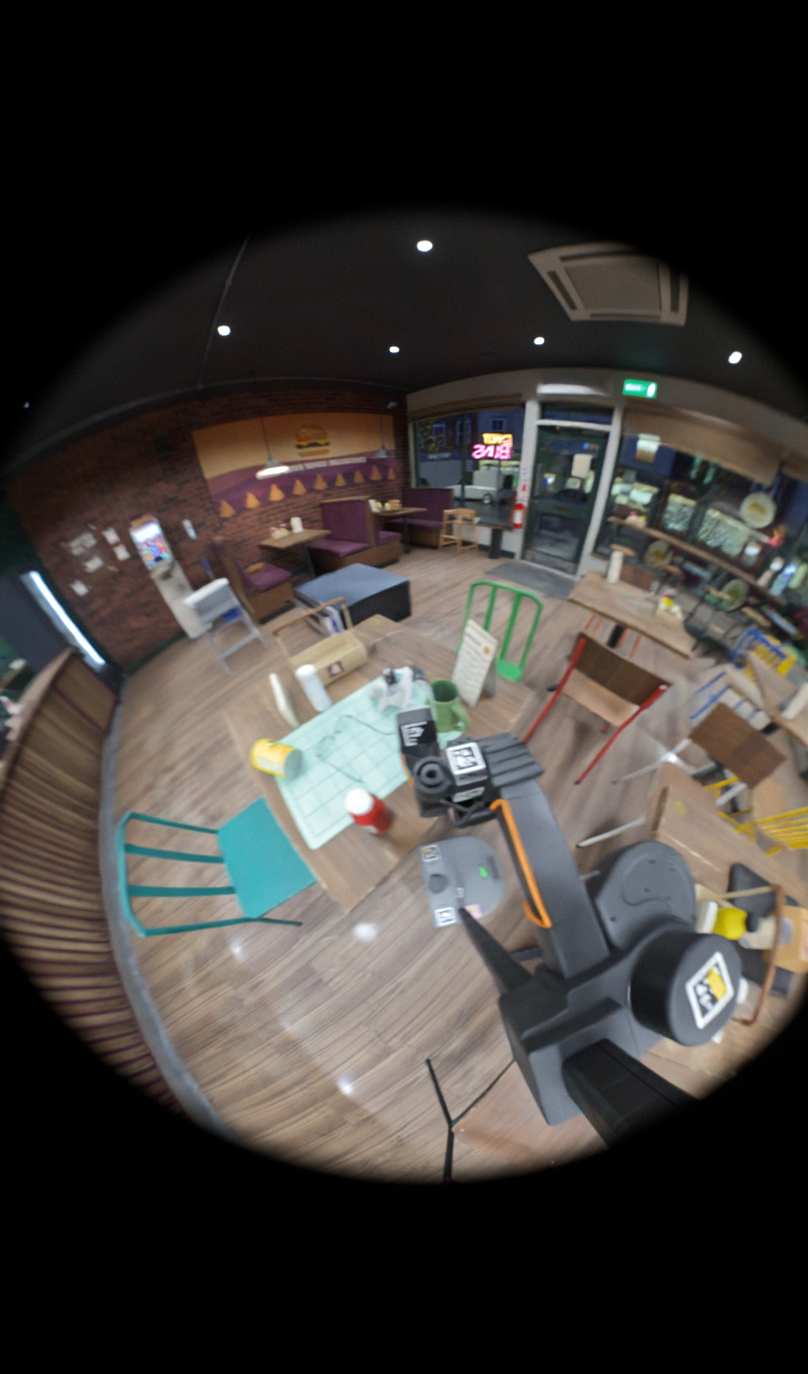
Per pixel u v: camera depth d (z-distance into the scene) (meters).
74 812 0.611
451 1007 0.529
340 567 3.029
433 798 0.251
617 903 0.135
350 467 3.036
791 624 1.835
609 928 0.123
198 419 1.221
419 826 0.438
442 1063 0.348
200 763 1.293
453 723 0.549
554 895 0.150
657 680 0.635
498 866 0.856
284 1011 0.460
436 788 0.241
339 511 2.922
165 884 0.734
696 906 0.108
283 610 2.600
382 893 0.877
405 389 2.311
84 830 0.620
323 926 0.759
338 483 3.085
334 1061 0.328
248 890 0.528
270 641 2.230
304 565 3.518
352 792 0.347
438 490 3.564
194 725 1.517
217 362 0.670
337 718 0.619
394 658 0.778
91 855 0.573
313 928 0.748
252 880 0.552
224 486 1.978
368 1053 0.374
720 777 1.015
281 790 0.485
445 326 0.868
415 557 3.696
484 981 0.599
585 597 1.089
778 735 1.087
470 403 2.233
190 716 1.581
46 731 0.597
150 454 1.086
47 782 0.484
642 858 0.157
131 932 0.473
